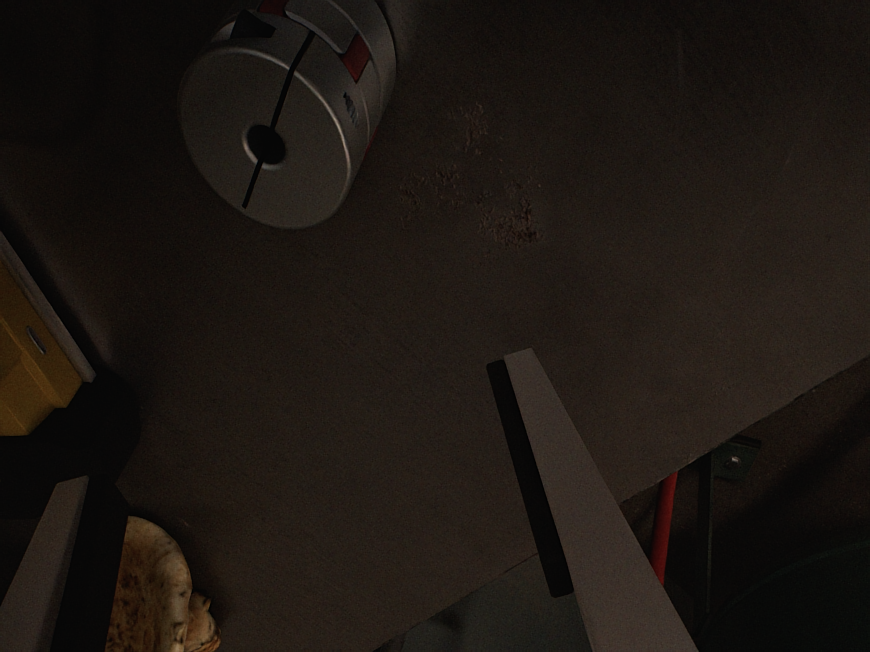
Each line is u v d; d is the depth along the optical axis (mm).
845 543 1052
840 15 192
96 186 235
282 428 284
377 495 301
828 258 227
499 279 240
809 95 202
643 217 224
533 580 1349
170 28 207
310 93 173
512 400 96
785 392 256
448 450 283
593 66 202
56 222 244
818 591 1034
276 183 186
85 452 259
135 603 322
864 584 1008
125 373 276
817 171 213
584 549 77
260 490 305
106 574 95
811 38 195
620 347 251
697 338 246
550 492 83
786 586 1068
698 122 208
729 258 229
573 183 220
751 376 253
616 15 195
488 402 268
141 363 273
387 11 200
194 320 260
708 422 265
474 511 301
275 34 173
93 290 257
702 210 222
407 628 350
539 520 83
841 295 234
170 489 309
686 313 241
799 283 232
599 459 280
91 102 221
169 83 215
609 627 70
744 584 1141
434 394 269
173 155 227
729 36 196
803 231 223
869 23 192
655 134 211
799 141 209
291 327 258
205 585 344
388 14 200
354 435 283
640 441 273
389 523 309
